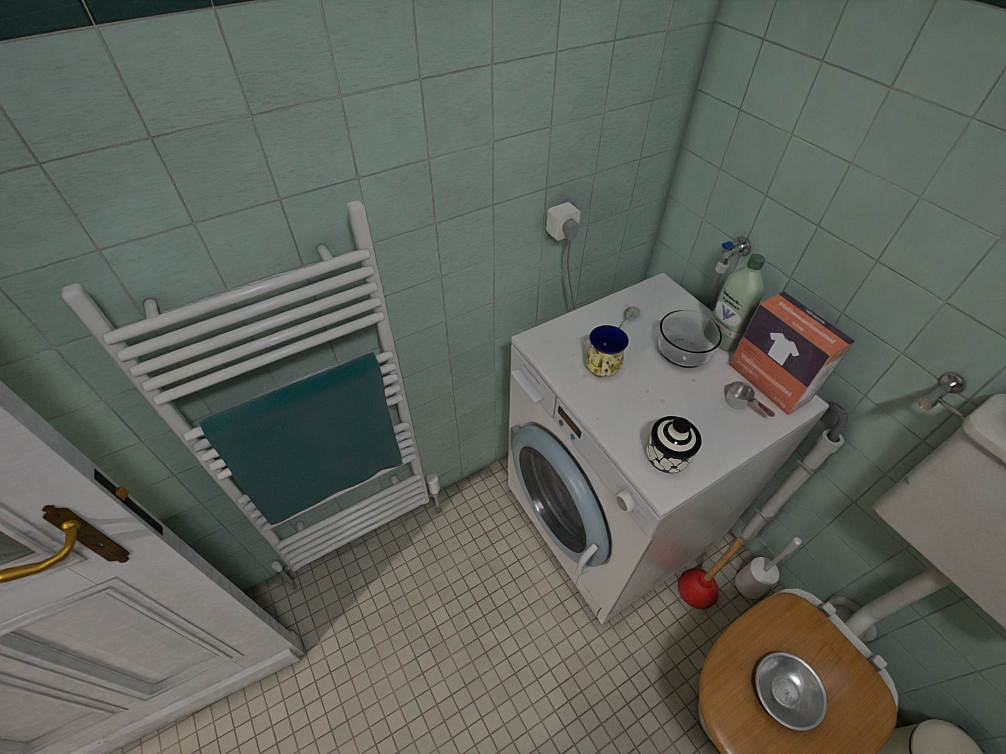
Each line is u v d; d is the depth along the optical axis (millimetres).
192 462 1249
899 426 1187
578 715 1531
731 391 1258
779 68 1106
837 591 1560
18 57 639
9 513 733
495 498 1998
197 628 1204
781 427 1196
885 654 1486
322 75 841
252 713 1523
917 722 1475
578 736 1496
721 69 1225
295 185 939
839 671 1214
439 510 1945
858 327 1182
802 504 1549
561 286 1558
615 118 1231
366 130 940
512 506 1976
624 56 1126
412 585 1778
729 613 1725
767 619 1294
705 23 1182
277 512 1371
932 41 862
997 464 907
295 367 1223
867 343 1178
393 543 1876
